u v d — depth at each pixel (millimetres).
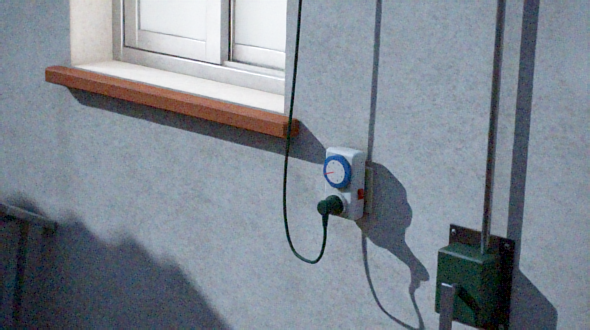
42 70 2693
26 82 2740
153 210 2530
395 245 2122
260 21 2457
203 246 2449
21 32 2719
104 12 2663
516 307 1978
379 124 2097
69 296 2777
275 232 2308
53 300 2820
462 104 1977
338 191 2122
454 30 1962
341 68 2131
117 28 2674
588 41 1810
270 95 2384
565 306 1917
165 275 2542
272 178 2288
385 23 2051
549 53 1856
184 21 2555
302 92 2201
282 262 2310
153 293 2578
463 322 2054
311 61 2173
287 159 2157
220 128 2356
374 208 2138
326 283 2245
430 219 2062
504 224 1965
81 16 2620
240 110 2270
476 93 1956
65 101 2659
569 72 1840
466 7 1940
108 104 2565
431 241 2068
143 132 2507
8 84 2786
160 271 2550
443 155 2020
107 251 2656
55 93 2677
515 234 1955
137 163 2537
